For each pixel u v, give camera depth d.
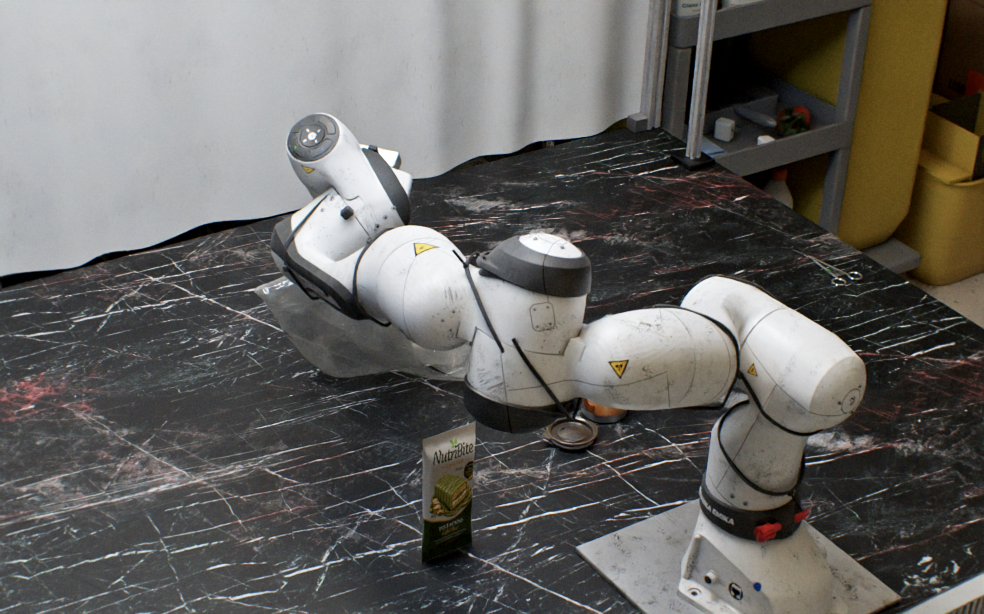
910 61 3.920
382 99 3.044
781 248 2.984
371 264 1.977
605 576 2.215
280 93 2.903
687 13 3.474
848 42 3.742
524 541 2.279
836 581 2.220
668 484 2.398
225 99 2.870
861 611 2.171
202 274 2.829
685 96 3.504
